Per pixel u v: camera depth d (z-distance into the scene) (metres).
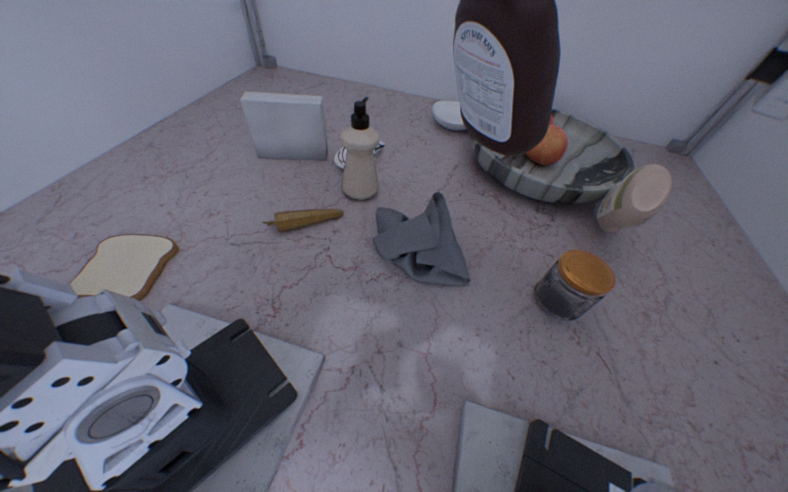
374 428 0.331
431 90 0.884
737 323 0.463
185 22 0.691
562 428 0.347
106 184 0.544
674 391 0.386
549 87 0.264
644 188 0.427
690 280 0.512
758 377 0.408
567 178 0.644
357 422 0.333
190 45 0.718
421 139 0.740
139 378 0.187
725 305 0.484
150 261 0.431
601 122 0.822
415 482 0.303
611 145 0.678
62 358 0.141
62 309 0.185
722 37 0.639
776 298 0.503
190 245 0.471
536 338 0.418
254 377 0.331
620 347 0.420
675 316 0.462
